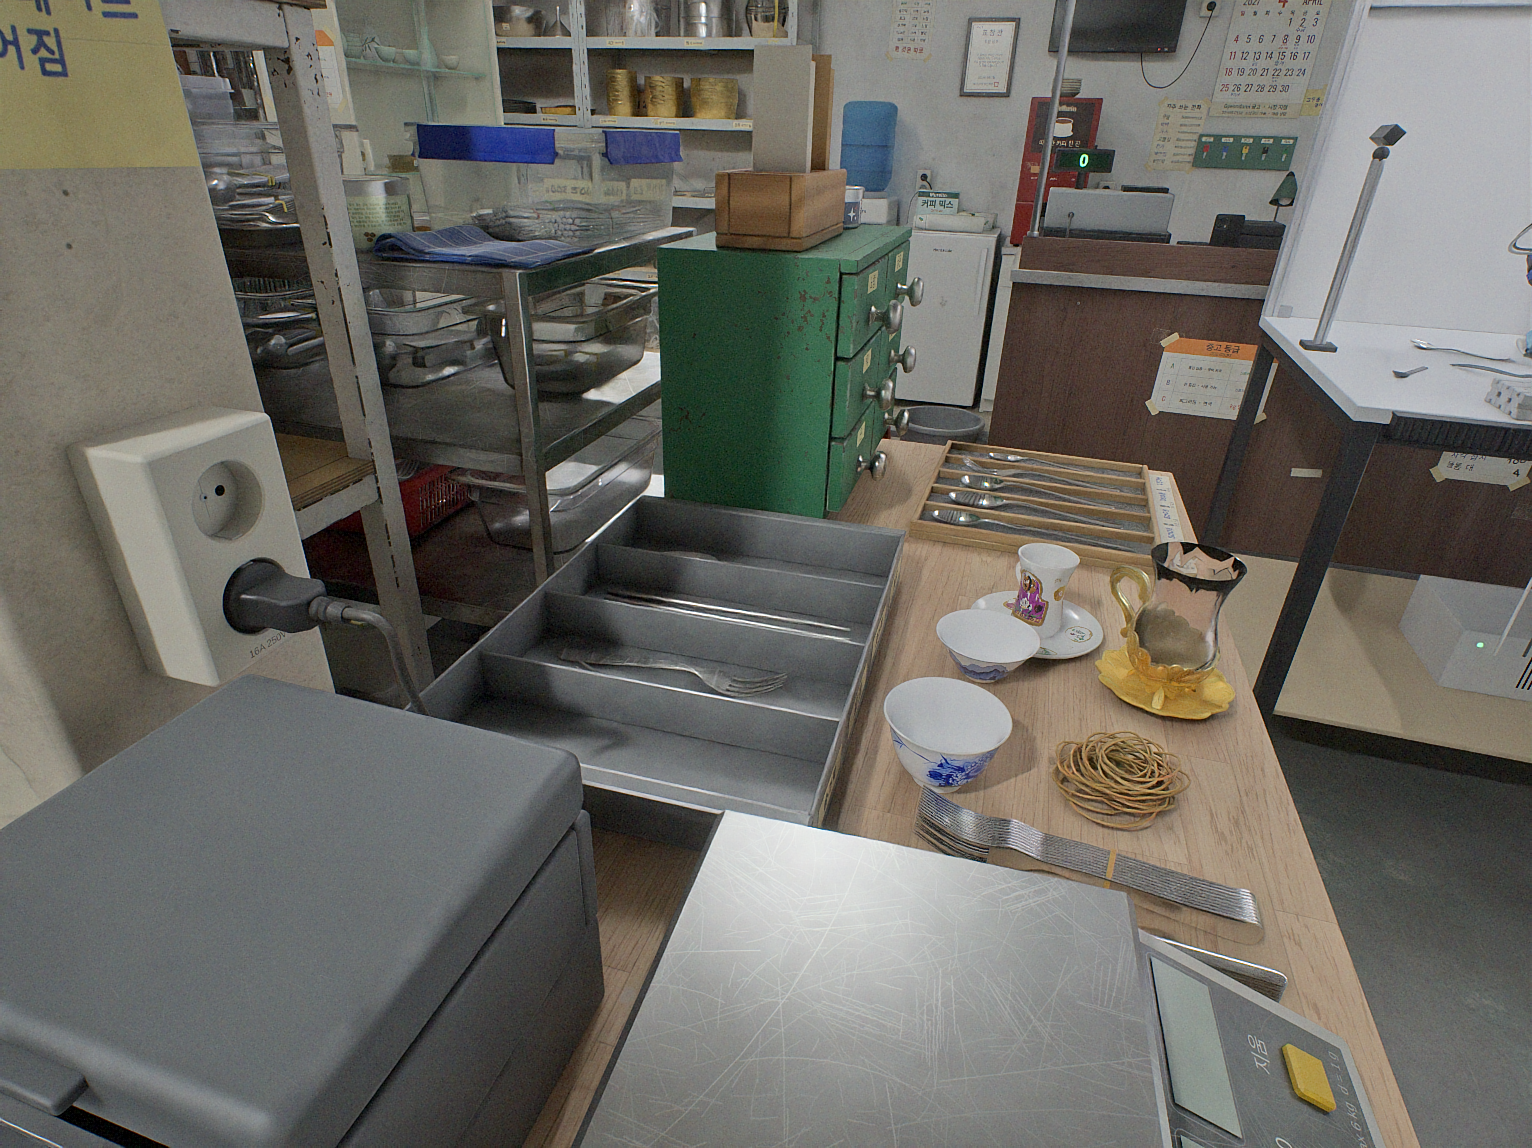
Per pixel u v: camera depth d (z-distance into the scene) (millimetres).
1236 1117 321
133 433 387
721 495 924
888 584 730
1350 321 2109
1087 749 576
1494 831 1763
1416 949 1496
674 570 788
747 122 4144
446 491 1128
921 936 338
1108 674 687
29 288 347
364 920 275
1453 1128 1222
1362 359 1723
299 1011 246
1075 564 707
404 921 275
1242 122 3948
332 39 2623
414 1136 279
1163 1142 271
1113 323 2411
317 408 947
